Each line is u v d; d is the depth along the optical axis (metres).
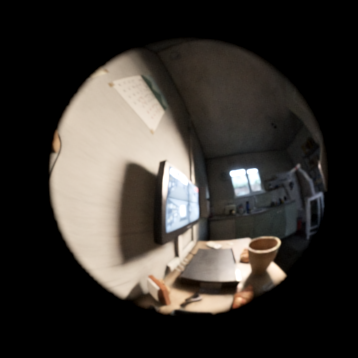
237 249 0.373
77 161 0.059
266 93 0.508
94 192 0.095
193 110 1.147
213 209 1.904
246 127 1.346
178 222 0.275
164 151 0.398
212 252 0.352
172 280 0.157
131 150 0.209
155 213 0.209
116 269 0.058
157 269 0.168
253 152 2.115
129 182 0.195
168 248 0.276
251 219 1.116
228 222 1.264
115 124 0.145
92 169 0.096
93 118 0.075
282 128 0.992
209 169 2.461
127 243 0.131
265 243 0.193
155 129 0.335
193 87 0.756
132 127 0.208
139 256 0.142
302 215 0.619
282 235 0.650
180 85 0.721
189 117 1.176
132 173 0.209
